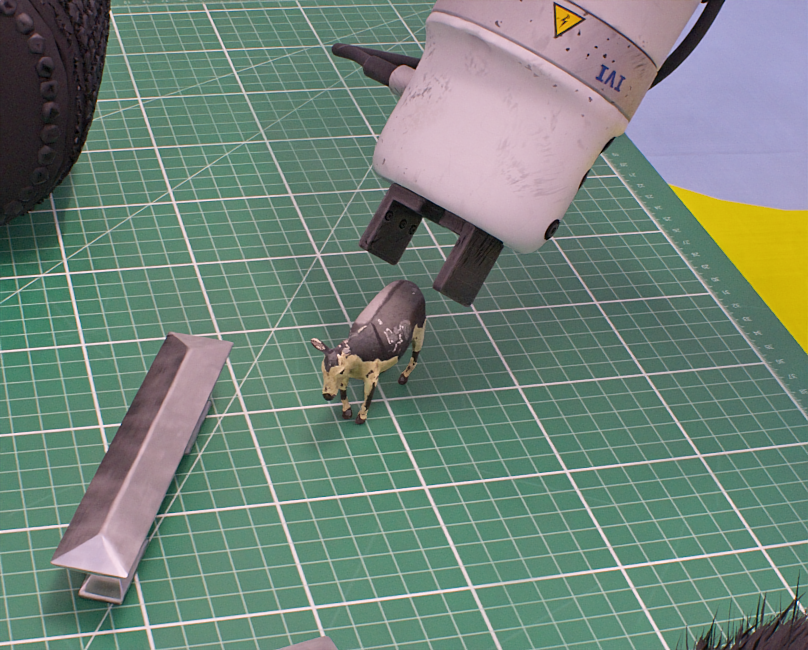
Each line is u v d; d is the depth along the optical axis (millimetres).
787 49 908
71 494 541
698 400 616
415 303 588
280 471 561
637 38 546
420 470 568
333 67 831
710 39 909
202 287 652
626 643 505
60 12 609
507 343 637
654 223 725
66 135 624
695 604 522
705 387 623
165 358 571
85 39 623
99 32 653
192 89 797
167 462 524
